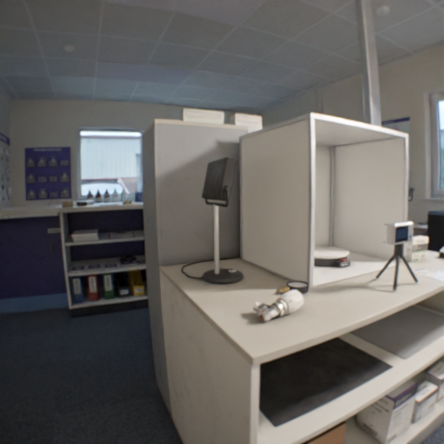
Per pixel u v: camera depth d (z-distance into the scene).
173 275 1.022
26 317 2.228
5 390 1.300
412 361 0.870
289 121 0.901
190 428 0.946
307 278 0.871
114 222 2.845
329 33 2.524
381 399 0.900
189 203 1.192
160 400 1.363
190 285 0.913
